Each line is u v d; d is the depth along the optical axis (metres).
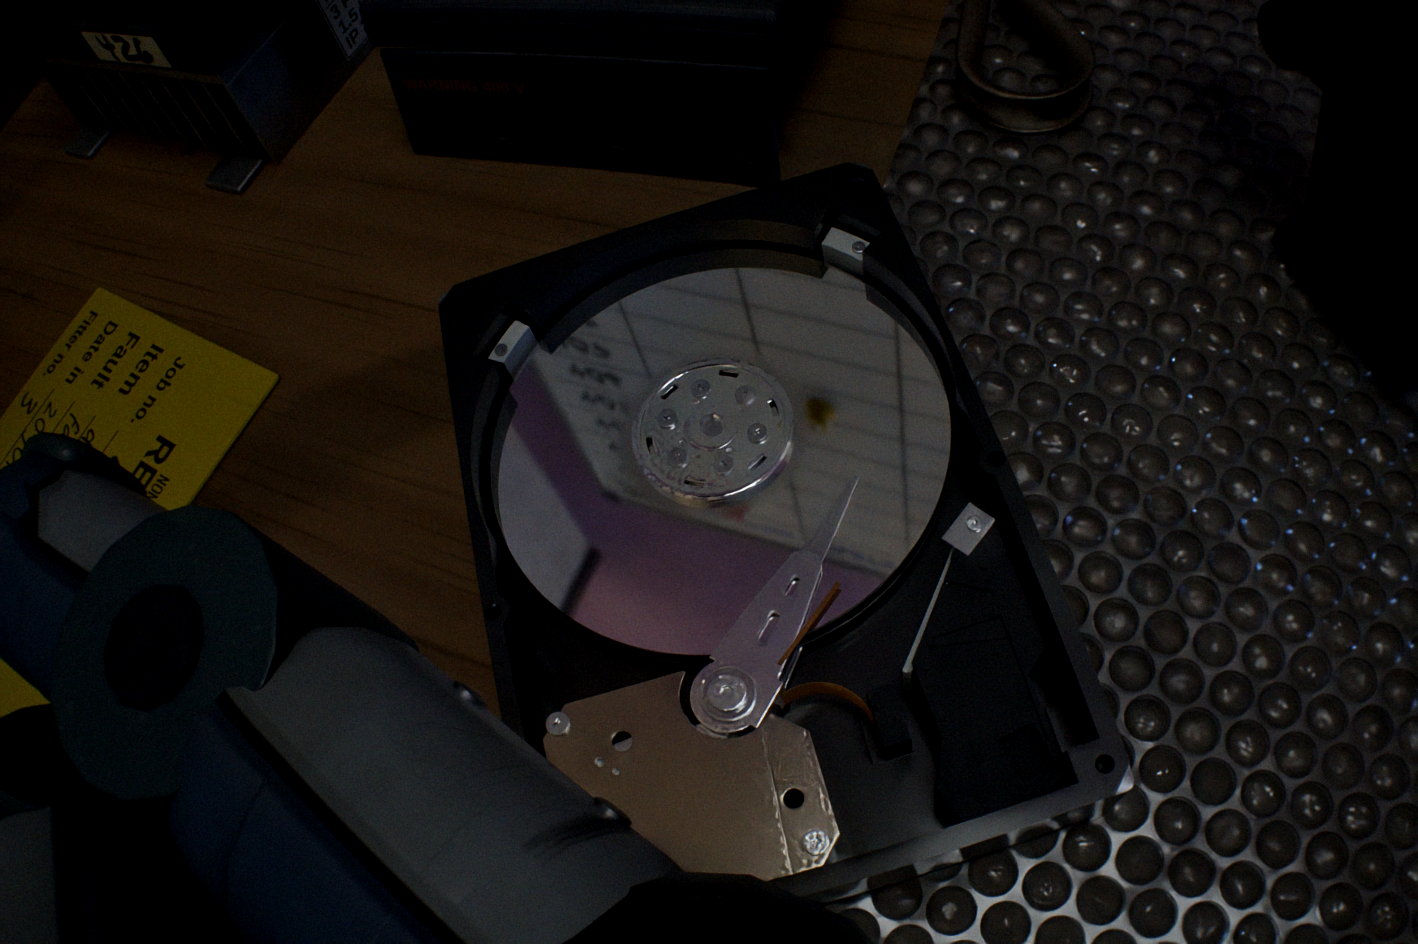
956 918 0.189
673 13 0.244
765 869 0.178
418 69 0.281
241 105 0.296
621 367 0.235
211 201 0.318
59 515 0.062
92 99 0.334
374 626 0.062
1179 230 0.251
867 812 0.191
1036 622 0.197
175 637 0.052
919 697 0.194
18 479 0.065
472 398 0.227
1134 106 0.272
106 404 0.284
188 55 0.276
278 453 0.265
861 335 0.228
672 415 0.224
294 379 0.276
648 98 0.266
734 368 0.227
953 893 0.191
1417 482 0.209
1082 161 0.266
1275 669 0.198
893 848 0.170
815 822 0.180
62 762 0.066
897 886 0.193
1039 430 0.232
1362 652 0.196
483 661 0.229
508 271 0.242
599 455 0.225
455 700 0.053
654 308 0.241
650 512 0.217
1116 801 0.176
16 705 0.243
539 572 0.215
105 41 0.287
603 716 0.196
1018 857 0.192
